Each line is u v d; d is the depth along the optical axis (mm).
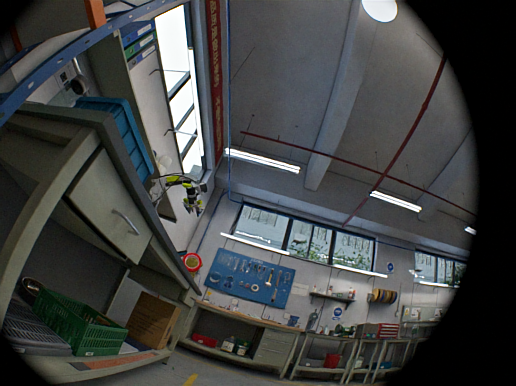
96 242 696
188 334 2890
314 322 2975
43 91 885
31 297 771
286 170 3601
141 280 1646
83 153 420
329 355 2522
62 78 974
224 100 3875
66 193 406
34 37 557
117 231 601
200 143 2303
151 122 2025
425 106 1741
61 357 488
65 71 973
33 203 332
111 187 533
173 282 1640
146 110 1889
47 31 528
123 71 1098
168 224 3064
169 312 1642
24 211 323
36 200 336
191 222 4019
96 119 416
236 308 3428
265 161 3659
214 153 4203
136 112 1336
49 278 1190
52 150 463
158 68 1829
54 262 1236
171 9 1762
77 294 1504
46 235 1147
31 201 335
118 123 554
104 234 546
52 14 463
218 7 2393
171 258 1088
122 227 621
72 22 490
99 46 988
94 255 1679
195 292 1878
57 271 1269
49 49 801
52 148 467
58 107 464
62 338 610
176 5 1653
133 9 574
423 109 1794
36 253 1069
